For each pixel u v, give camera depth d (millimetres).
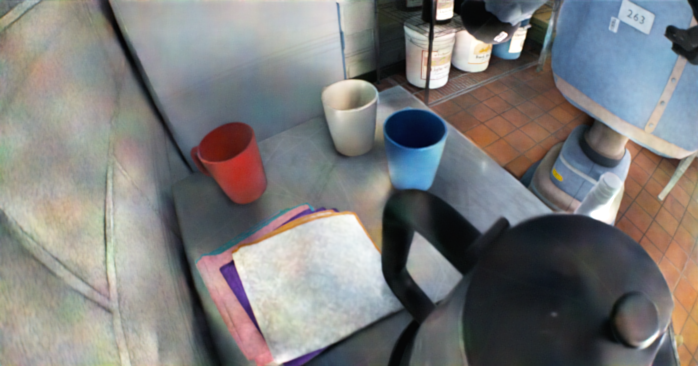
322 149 505
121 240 244
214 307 337
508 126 1835
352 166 478
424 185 426
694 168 1549
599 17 454
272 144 519
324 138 522
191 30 542
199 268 355
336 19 711
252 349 288
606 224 143
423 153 370
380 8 1809
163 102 600
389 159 405
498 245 141
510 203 421
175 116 637
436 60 1751
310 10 661
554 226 143
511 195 430
